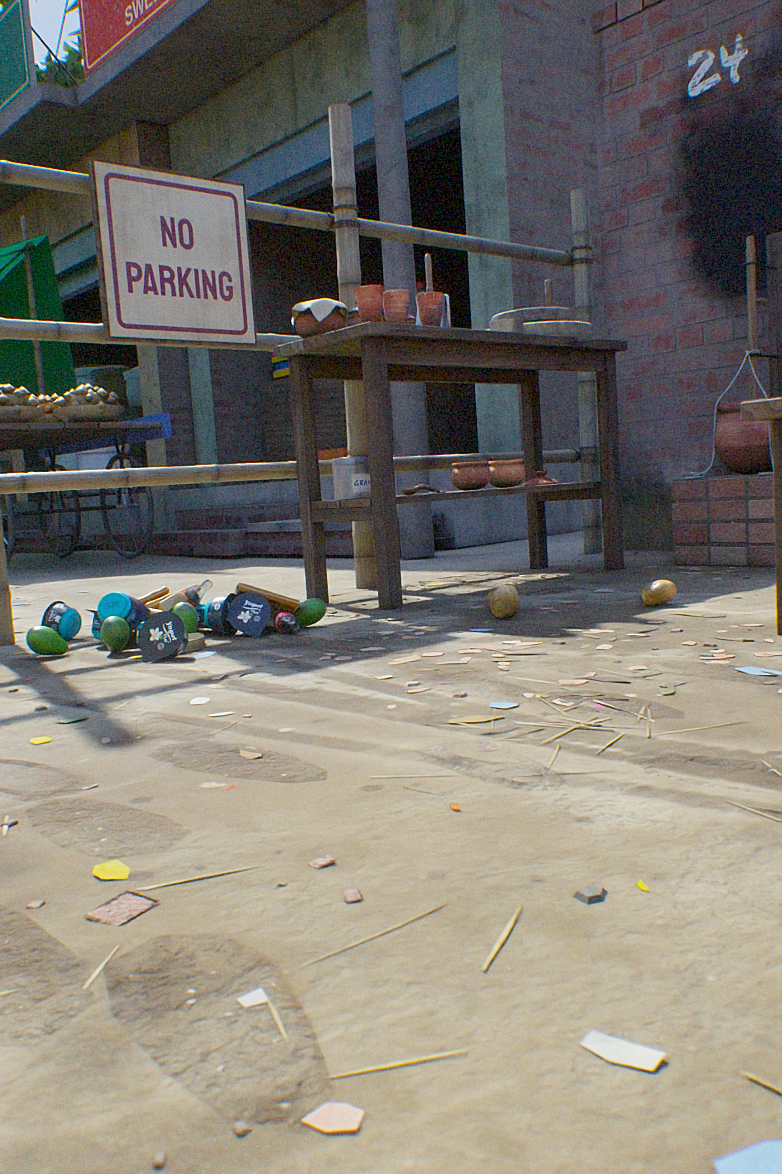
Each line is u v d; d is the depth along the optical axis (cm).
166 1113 55.7
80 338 276.0
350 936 76.1
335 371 302.4
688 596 261.4
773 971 66.6
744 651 180.4
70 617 255.4
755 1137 50.4
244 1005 66.7
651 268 395.7
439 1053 59.7
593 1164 49.2
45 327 268.5
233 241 299.7
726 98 363.7
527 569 368.5
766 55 350.2
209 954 74.7
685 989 65.3
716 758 115.3
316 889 85.6
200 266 292.7
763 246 359.5
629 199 399.2
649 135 388.9
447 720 143.1
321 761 125.9
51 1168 51.7
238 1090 57.2
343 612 277.1
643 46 386.2
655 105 385.4
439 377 331.1
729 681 156.1
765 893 78.5
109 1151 52.7
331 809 106.7
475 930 75.7
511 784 110.8
